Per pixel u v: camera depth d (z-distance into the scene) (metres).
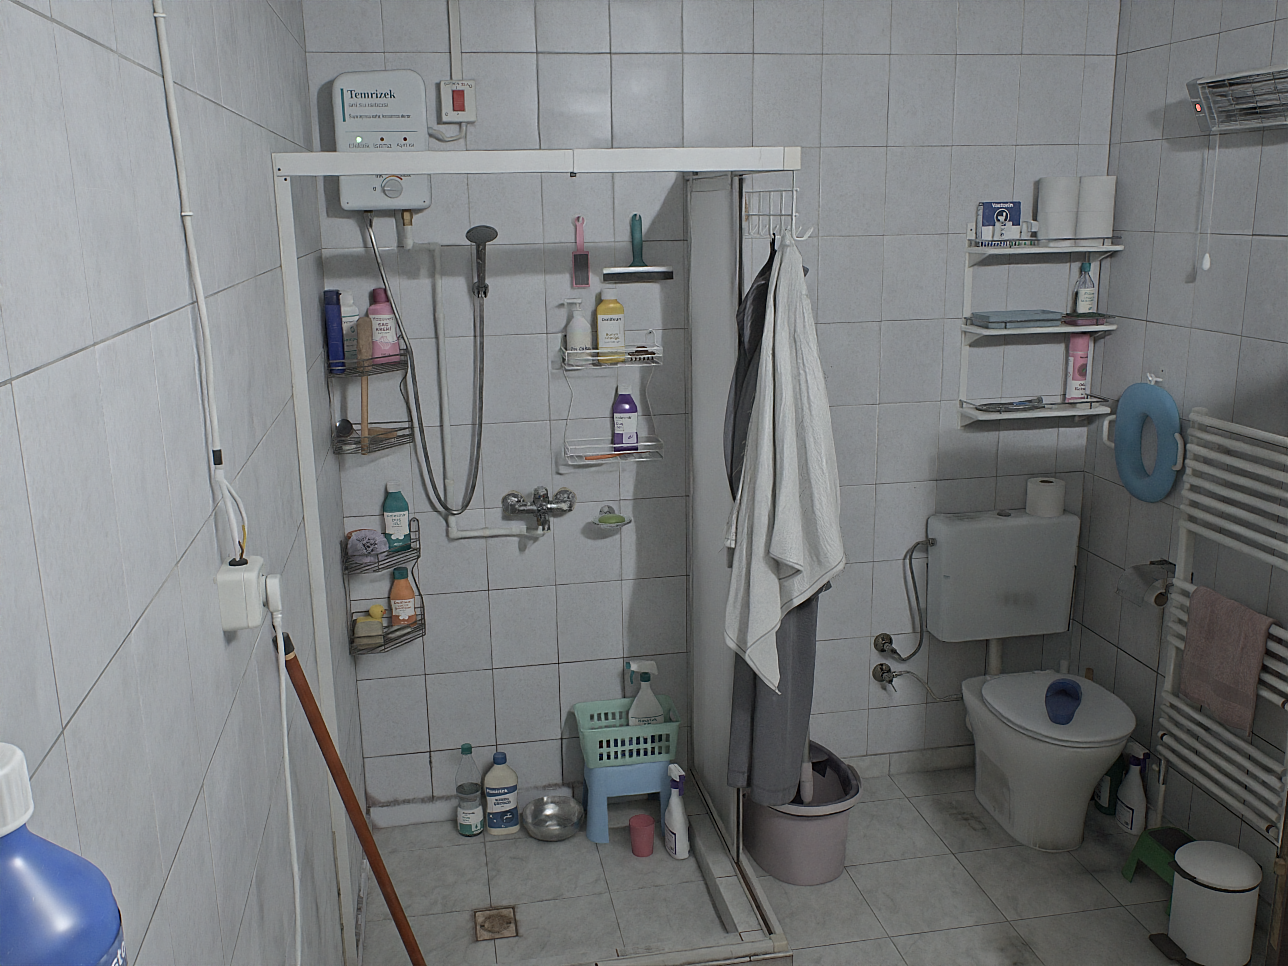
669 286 3.293
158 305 1.178
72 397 0.878
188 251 1.329
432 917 3.071
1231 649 2.877
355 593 3.338
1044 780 3.231
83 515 0.888
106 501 0.952
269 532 1.851
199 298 1.343
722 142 3.225
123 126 1.081
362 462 3.254
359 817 1.948
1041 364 3.556
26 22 0.824
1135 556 3.425
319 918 2.194
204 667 1.296
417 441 3.268
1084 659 3.732
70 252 0.895
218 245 1.545
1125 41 3.323
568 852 3.363
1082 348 3.480
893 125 3.300
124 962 0.336
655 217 3.241
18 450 0.759
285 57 2.506
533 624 3.457
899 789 3.702
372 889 3.198
